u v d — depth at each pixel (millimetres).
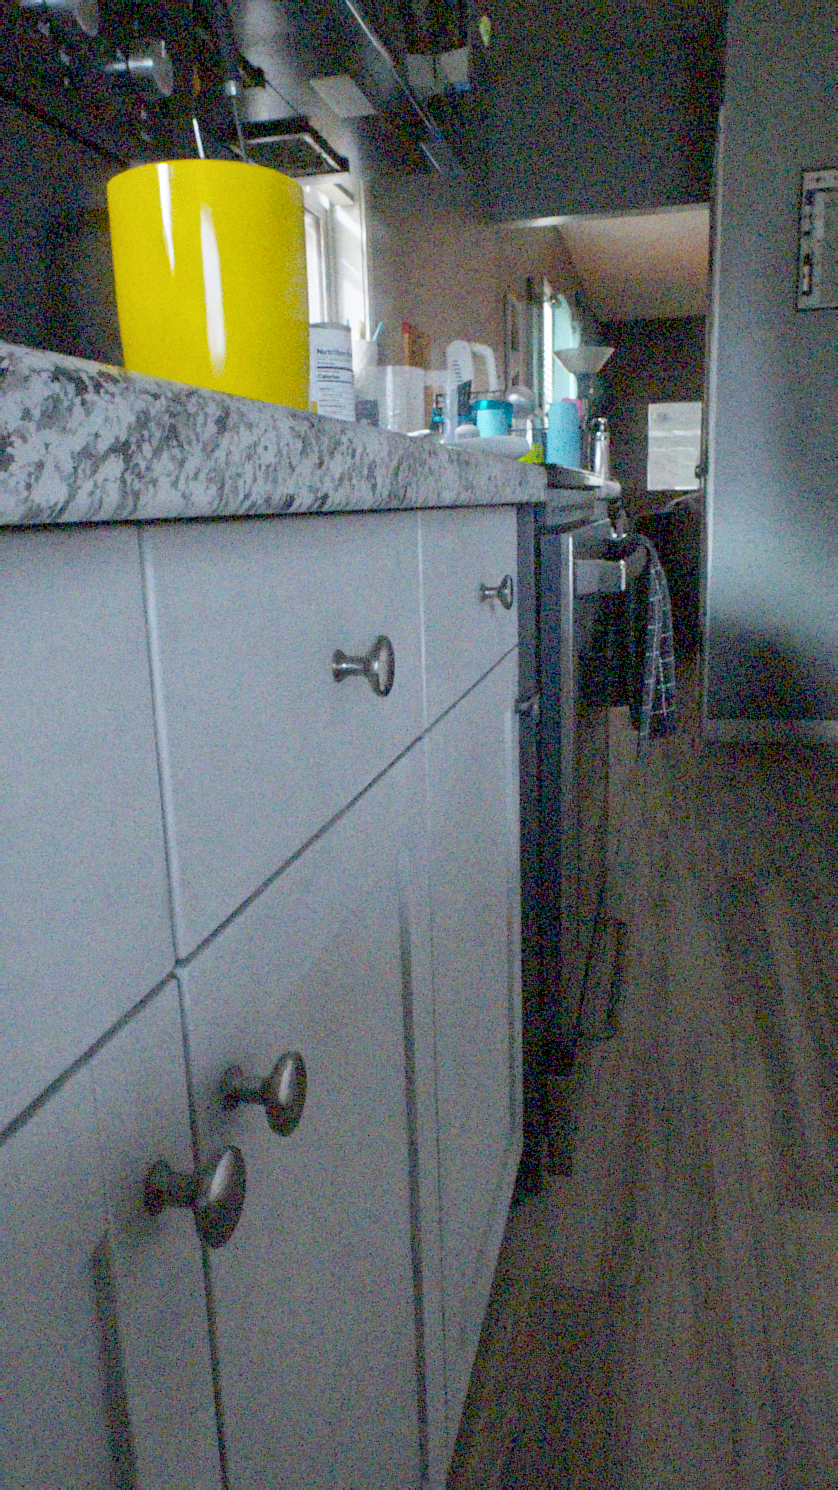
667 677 1733
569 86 4293
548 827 1209
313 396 873
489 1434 1019
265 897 439
